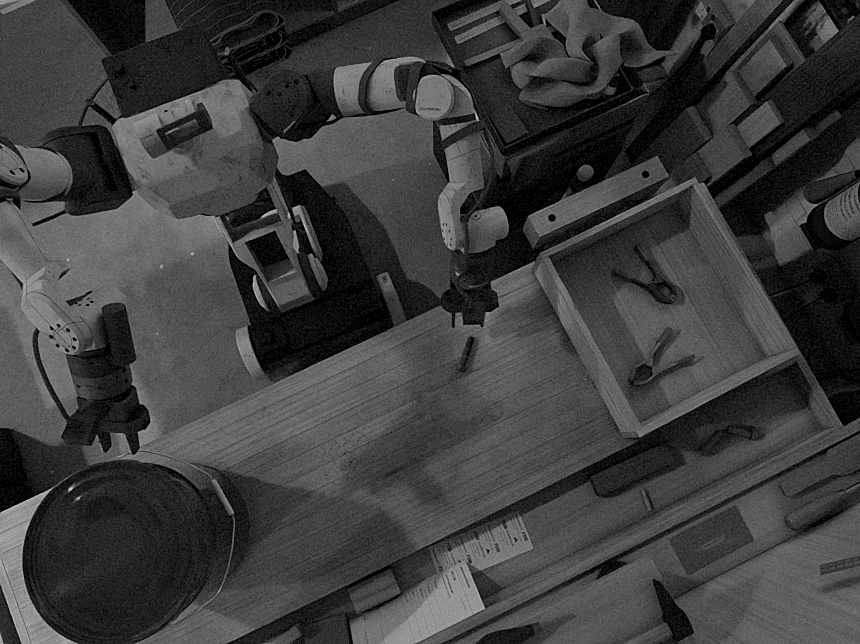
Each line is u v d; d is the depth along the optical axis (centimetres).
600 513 155.8
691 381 153.8
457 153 123.9
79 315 98.9
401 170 259.9
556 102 182.5
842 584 84.8
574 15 180.8
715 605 97.0
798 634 78.2
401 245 254.8
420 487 151.7
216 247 255.5
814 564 94.4
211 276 253.6
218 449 153.6
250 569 149.0
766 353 153.0
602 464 157.7
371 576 151.8
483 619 105.4
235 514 140.8
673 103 225.4
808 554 98.7
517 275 159.8
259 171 129.5
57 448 243.3
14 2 180.1
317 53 268.9
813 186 196.2
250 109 126.7
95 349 101.2
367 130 262.9
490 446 153.0
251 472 152.6
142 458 153.5
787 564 98.9
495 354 156.6
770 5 177.6
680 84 260.4
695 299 157.1
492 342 157.1
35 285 96.5
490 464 152.3
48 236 257.1
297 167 260.6
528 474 151.9
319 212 239.6
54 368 248.3
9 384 247.5
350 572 148.7
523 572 153.8
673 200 155.6
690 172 211.6
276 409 155.0
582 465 152.1
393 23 270.7
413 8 271.8
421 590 151.2
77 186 119.1
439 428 153.8
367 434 153.8
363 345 157.3
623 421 146.1
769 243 251.9
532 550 154.6
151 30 260.5
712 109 209.0
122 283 253.5
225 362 247.9
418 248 254.5
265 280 180.2
